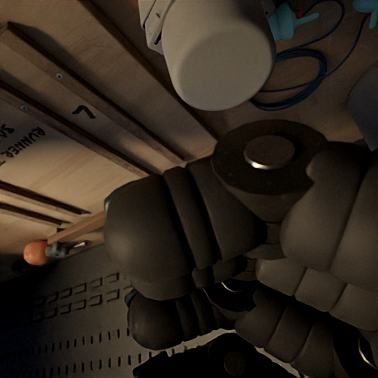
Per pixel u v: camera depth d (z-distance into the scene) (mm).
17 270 713
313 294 63
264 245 53
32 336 716
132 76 278
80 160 381
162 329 78
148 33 172
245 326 81
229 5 128
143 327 79
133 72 274
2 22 220
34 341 705
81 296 672
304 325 76
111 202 56
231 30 127
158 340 78
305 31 282
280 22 245
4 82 263
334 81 345
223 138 53
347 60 320
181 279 66
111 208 51
